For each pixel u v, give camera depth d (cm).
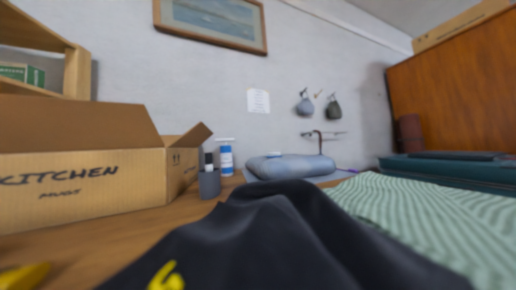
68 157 17.3
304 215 15.2
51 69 38.7
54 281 9.0
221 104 56.3
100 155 18.5
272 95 66.5
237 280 6.7
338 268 8.1
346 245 9.5
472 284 7.3
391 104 109.4
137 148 20.3
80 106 15.0
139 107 16.9
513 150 60.6
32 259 11.1
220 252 9.1
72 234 14.4
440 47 78.9
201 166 50.6
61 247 12.4
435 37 84.0
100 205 18.0
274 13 73.3
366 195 20.4
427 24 126.5
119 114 16.7
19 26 29.5
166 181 21.3
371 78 102.6
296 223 11.5
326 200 13.8
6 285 7.4
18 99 13.1
